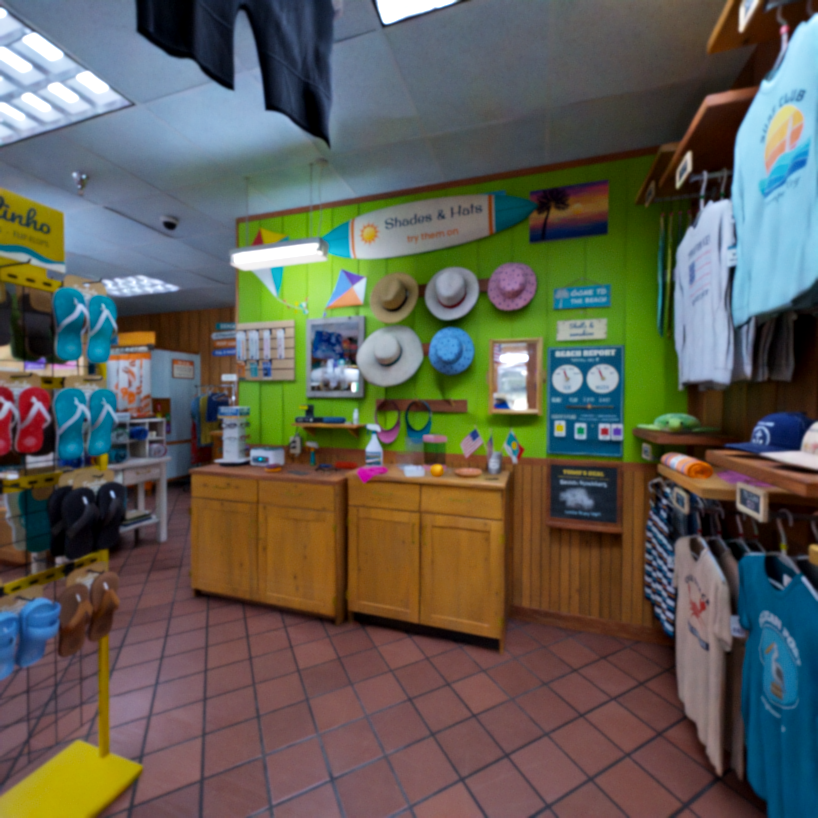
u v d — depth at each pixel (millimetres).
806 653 843
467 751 1465
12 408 1042
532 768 1399
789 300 935
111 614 1325
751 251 1093
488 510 2009
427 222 2436
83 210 2846
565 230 2217
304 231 2771
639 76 1649
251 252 2340
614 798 1295
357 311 2651
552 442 2256
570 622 2248
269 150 2155
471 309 2410
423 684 1808
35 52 1608
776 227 978
